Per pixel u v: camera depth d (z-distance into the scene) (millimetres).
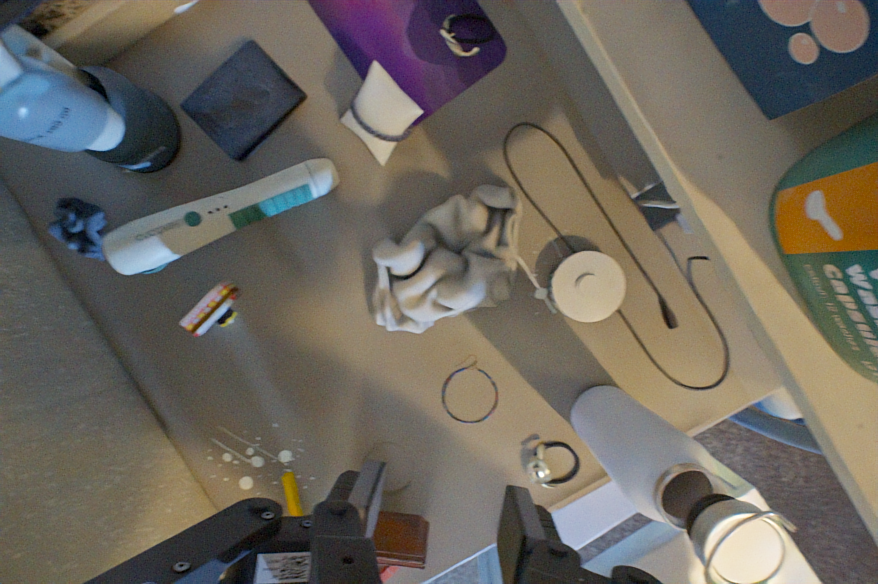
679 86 236
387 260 534
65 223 606
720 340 598
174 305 620
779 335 241
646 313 599
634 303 599
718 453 1507
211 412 627
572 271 572
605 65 241
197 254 615
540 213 593
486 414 614
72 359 567
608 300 572
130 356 626
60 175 615
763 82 221
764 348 254
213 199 541
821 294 222
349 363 616
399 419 619
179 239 528
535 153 592
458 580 1563
